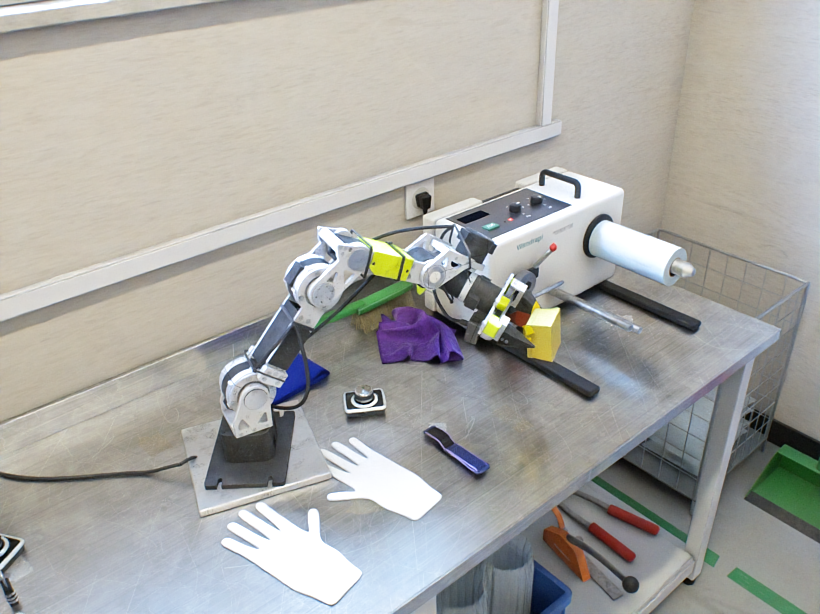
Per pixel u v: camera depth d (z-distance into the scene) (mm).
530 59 1770
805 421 2305
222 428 1198
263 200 1438
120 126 1208
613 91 2028
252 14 1281
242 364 1171
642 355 1481
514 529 1116
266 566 1050
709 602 1903
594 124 2028
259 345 1187
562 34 1810
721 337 1528
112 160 1220
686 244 2421
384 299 1590
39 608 1003
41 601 1013
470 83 1674
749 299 2312
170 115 1255
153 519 1139
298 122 1423
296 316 1144
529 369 1451
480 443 1269
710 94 2178
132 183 1257
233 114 1329
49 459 1263
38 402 1294
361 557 1066
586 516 2013
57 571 1057
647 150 2248
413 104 1590
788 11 1930
